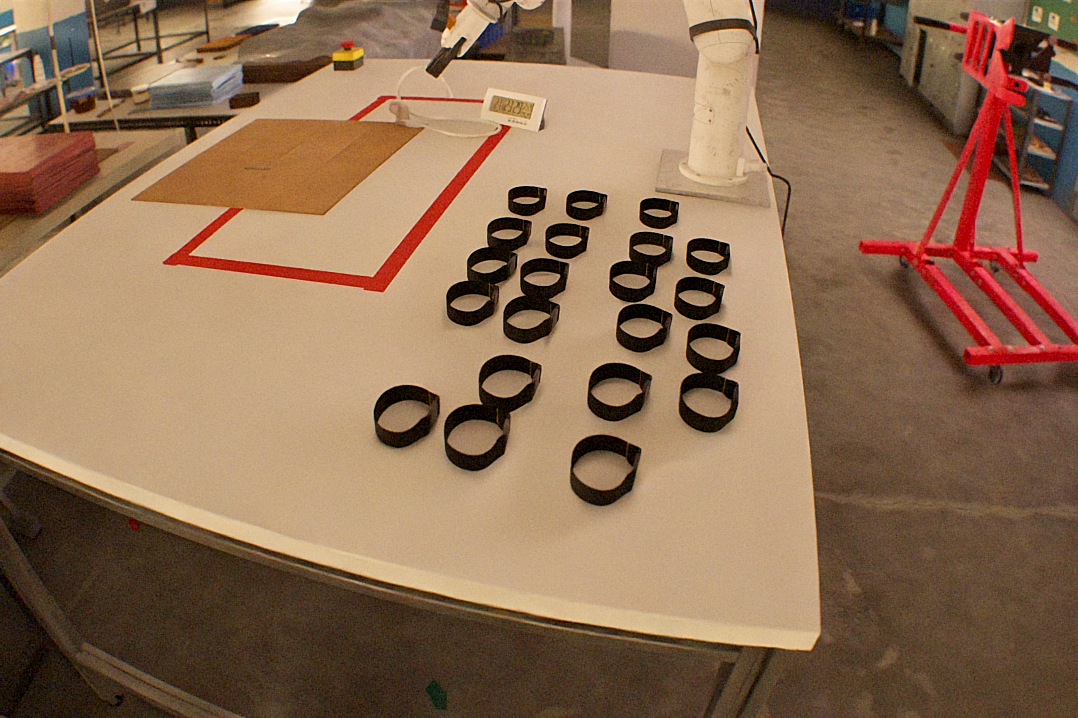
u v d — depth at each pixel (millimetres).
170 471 632
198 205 1153
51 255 1011
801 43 7419
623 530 601
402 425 706
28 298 896
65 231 1087
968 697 1276
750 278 963
